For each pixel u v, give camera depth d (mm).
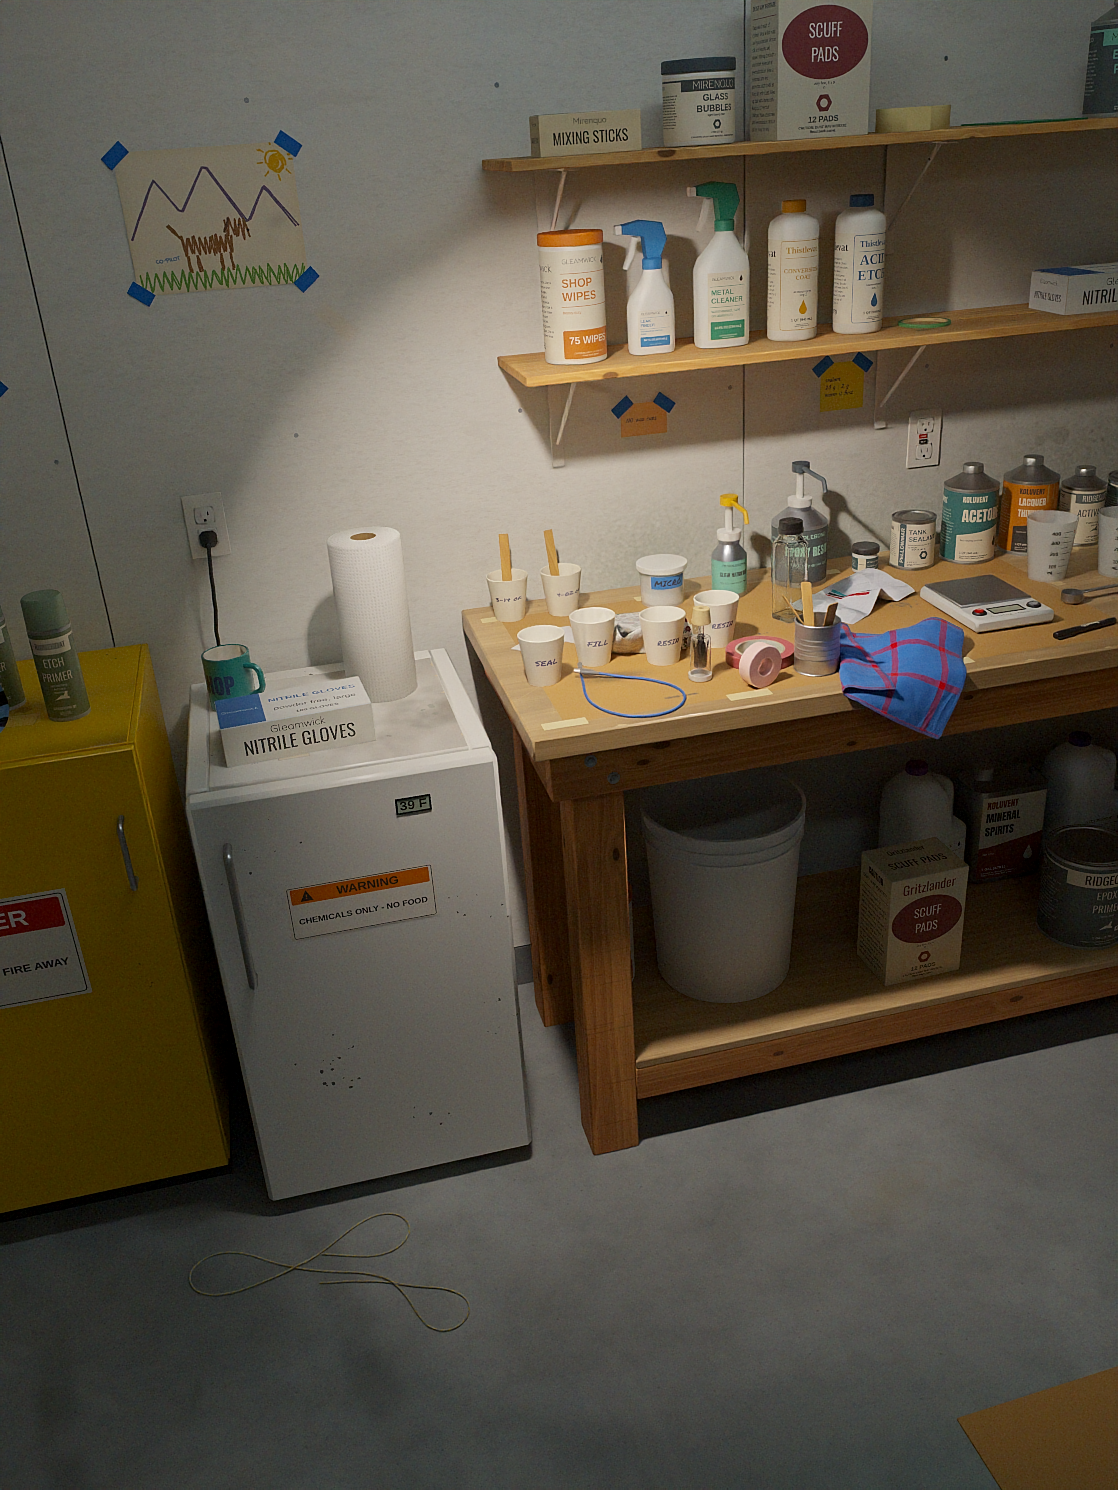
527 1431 1880
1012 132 2092
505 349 2283
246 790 1952
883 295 2408
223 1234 2258
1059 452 2636
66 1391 1988
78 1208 2335
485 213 2181
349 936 2079
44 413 2145
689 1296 2079
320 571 2369
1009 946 2548
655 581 2369
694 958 2409
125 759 1936
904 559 2494
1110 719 2956
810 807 2856
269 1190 2259
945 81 2273
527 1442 1864
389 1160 2291
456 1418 1906
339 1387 1966
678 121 2038
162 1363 2024
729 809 2561
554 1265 2153
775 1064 2388
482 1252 2187
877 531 2611
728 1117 2446
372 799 1987
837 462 2527
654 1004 2450
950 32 2240
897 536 2488
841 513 2575
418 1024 2183
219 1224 2280
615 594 2479
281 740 2036
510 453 2363
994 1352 1951
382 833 2015
